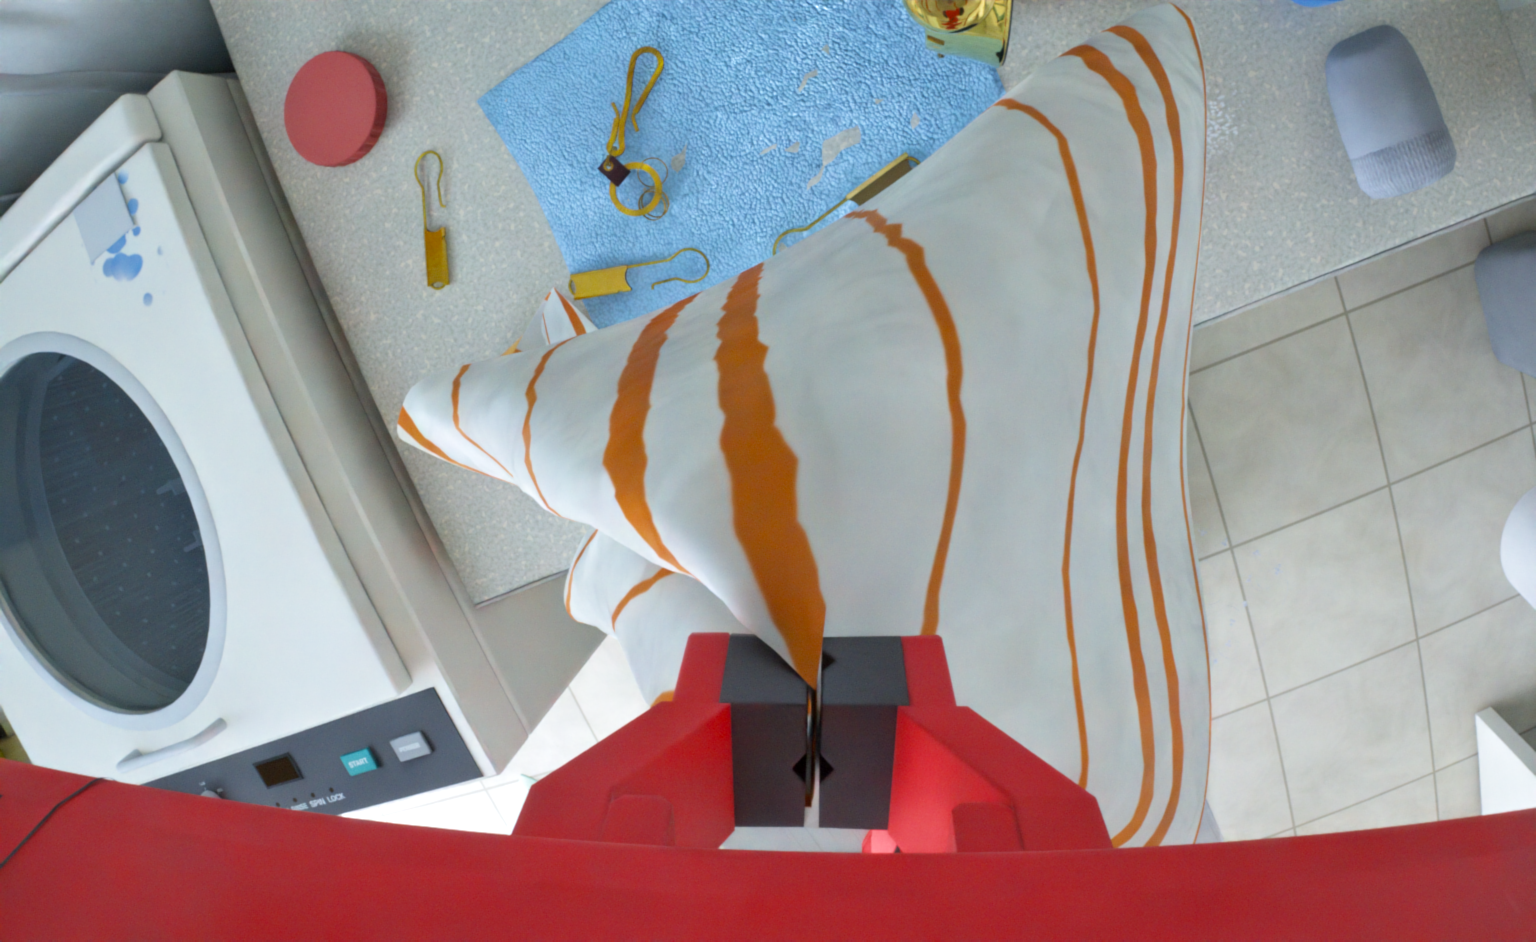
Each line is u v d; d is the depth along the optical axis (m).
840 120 0.545
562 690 0.839
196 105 0.612
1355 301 1.279
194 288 0.613
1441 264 1.228
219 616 0.689
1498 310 1.171
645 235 0.589
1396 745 1.457
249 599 0.679
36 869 0.059
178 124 0.607
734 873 0.063
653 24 0.548
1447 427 1.294
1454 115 0.458
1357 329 1.290
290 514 0.647
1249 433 1.376
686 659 0.106
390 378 0.656
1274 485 1.389
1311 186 0.495
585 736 1.783
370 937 0.056
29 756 0.817
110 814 0.066
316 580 0.659
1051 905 0.058
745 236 0.576
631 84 0.558
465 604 0.748
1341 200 0.493
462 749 0.704
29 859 0.060
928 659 0.104
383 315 0.643
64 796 0.068
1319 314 1.299
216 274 0.627
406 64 0.587
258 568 0.668
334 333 0.702
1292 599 1.432
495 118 0.586
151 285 0.620
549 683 0.823
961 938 0.056
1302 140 0.488
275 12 0.593
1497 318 1.183
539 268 0.610
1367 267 1.260
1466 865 0.055
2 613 0.761
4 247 0.638
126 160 0.607
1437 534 1.344
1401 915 0.052
